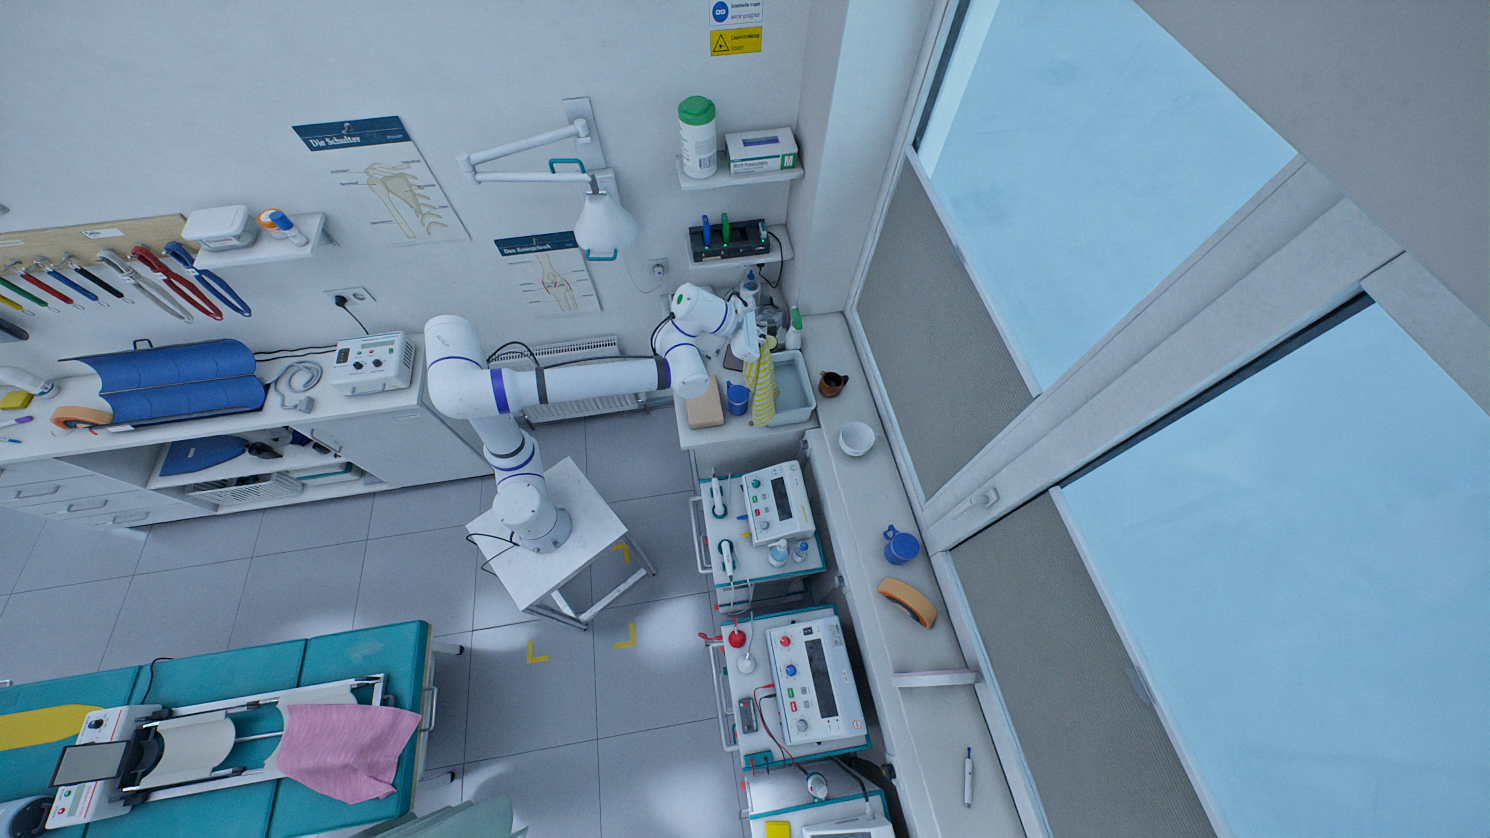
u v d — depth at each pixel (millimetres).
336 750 1547
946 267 1243
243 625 2434
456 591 2499
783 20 1339
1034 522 1039
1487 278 292
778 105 1537
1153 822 849
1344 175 346
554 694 2286
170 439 1936
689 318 1272
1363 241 471
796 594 2177
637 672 2325
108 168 1399
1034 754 1166
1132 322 746
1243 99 398
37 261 1561
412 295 1967
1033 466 985
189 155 1402
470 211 1688
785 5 1310
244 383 1973
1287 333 557
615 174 1653
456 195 1630
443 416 2182
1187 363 653
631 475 2776
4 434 1935
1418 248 317
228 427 1941
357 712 1640
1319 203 514
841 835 1329
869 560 1570
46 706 1705
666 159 1634
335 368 1934
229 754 1637
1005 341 1049
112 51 1180
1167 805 814
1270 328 555
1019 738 1215
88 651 2386
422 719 1763
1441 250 308
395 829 1543
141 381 1940
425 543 2611
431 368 1104
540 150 1544
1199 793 747
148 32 1160
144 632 2423
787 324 2097
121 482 2175
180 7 1131
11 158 1341
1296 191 531
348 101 1347
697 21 1311
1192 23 426
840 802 1449
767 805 1507
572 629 2413
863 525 1622
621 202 1730
